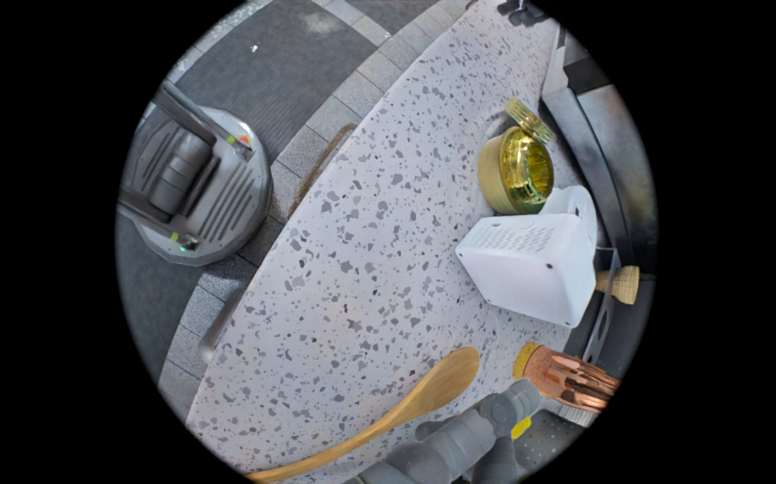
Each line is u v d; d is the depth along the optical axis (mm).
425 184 169
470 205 187
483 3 201
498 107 202
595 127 196
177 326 765
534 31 248
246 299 123
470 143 186
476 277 178
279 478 115
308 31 938
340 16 999
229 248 661
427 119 168
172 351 748
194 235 610
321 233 140
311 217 137
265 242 931
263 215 726
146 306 700
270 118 909
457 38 181
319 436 140
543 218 130
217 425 110
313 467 124
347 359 149
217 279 849
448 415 189
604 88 152
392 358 162
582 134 216
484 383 206
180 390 747
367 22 1064
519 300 151
